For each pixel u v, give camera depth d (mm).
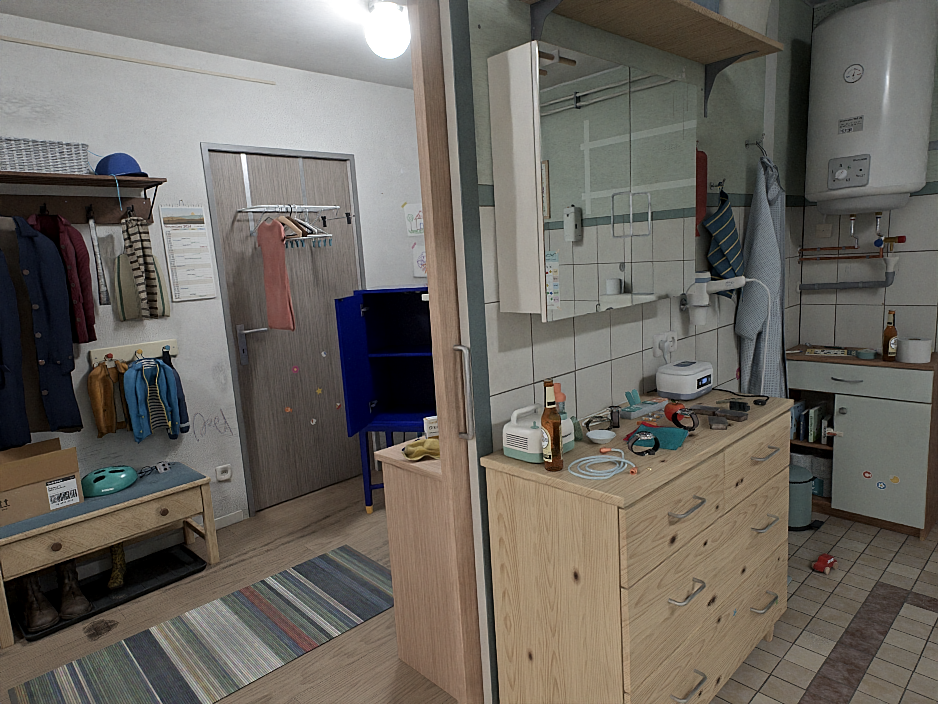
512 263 1589
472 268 1564
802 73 3007
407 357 3589
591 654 1479
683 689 1607
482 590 1711
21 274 2532
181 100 3040
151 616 2545
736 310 2717
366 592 2597
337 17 2750
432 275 1552
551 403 1474
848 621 2239
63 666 2263
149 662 2245
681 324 2376
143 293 2887
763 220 2582
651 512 1420
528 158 1497
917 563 2594
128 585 2799
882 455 2809
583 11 1710
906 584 2449
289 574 2789
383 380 3535
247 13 2656
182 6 2556
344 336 2975
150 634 2414
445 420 1608
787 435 2010
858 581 2483
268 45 3052
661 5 1709
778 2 2737
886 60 2502
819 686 1934
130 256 2867
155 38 2891
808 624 2234
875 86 2529
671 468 1474
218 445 3299
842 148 2630
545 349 1804
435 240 1527
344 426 3879
